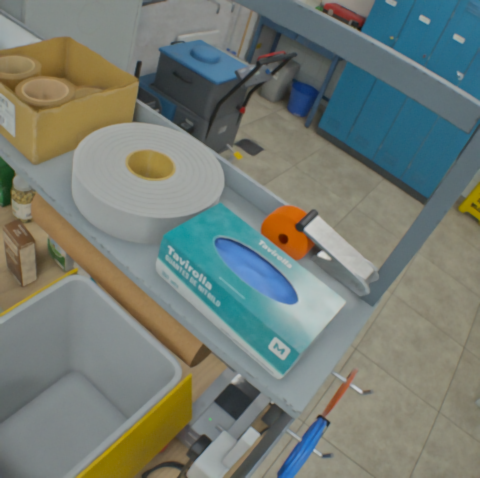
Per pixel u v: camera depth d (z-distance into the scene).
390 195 3.783
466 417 2.337
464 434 2.249
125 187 0.671
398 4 3.179
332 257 0.670
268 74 2.774
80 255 0.904
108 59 1.510
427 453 2.110
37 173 0.722
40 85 0.751
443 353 2.647
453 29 3.025
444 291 3.080
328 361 0.624
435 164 3.586
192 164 0.758
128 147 0.744
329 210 3.358
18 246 1.032
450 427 2.262
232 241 0.655
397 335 2.650
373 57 0.554
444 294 3.056
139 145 0.756
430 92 0.530
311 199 3.391
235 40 3.976
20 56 0.785
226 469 0.610
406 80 0.542
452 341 2.744
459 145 3.395
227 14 3.622
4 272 1.154
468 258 3.470
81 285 0.848
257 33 4.046
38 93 0.760
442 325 2.824
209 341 0.596
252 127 3.912
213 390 0.966
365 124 3.809
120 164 0.705
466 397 2.442
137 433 0.685
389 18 3.272
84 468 0.602
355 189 3.679
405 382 2.409
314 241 0.676
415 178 3.744
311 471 1.901
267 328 0.546
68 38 0.888
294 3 0.581
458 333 2.813
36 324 0.812
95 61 0.865
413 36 3.229
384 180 3.936
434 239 3.510
